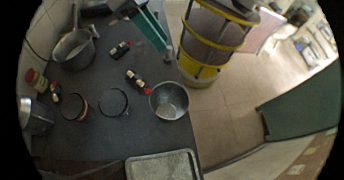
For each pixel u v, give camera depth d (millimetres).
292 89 844
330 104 461
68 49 316
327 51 1747
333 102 433
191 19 816
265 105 1193
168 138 281
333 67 416
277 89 1618
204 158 1016
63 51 295
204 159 1012
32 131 147
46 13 233
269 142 1113
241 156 1024
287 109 904
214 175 770
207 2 549
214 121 1200
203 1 547
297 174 296
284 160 530
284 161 517
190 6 695
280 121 987
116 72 334
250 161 810
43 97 244
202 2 544
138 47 391
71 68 280
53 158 178
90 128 251
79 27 399
